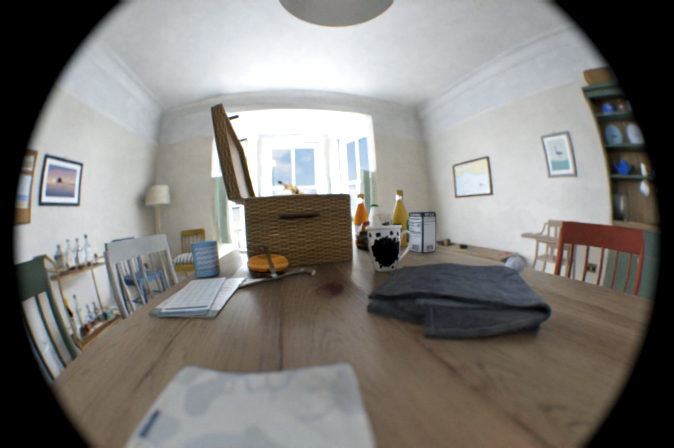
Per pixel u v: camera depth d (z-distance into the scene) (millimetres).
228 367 144
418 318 220
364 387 128
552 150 949
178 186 2134
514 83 1061
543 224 1237
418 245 656
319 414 95
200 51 1020
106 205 1027
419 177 3082
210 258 454
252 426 78
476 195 2130
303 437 75
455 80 1772
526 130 1190
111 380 59
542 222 1247
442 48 1231
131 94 935
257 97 2218
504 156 1594
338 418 91
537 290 221
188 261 1866
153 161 1866
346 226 587
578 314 109
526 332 138
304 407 100
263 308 284
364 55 1577
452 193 2593
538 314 135
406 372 139
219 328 213
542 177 1163
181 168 2112
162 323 196
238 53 1276
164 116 1826
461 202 2439
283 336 209
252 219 506
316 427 84
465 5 498
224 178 469
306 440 73
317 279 431
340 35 1247
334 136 3374
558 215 1041
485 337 159
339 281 411
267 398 106
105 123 711
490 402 80
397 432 80
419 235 647
